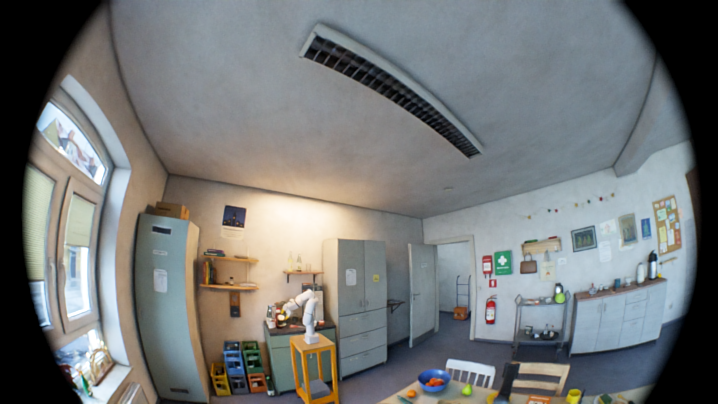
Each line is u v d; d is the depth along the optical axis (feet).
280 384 4.691
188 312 3.683
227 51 1.727
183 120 2.842
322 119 3.794
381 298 8.273
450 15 1.408
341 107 3.465
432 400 2.462
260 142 4.370
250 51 1.878
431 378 3.200
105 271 1.527
